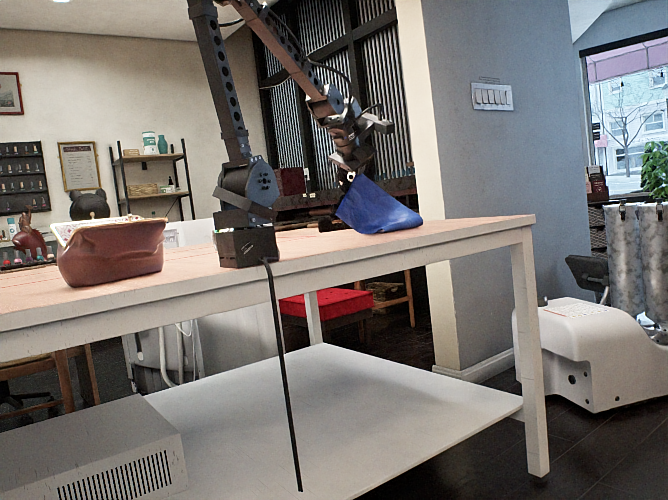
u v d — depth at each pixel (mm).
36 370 1841
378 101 4023
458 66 2191
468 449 1683
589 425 1729
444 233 1176
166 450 1168
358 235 1395
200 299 855
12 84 3979
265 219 941
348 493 1102
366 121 1343
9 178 3975
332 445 1339
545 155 2597
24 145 4037
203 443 1441
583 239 2828
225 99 905
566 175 2721
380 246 1066
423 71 2103
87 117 4330
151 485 1147
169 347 2481
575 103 2786
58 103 4192
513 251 1393
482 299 2284
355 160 1322
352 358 2078
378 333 3319
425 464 1624
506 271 2392
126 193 4212
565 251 2711
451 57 2165
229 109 908
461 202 2198
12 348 697
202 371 2375
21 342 704
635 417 1736
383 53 3908
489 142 2317
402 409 1514
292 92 4957
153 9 4030
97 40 4371
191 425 1581
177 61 4804
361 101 4089
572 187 2758
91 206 1579
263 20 1006
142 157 4312
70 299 749
